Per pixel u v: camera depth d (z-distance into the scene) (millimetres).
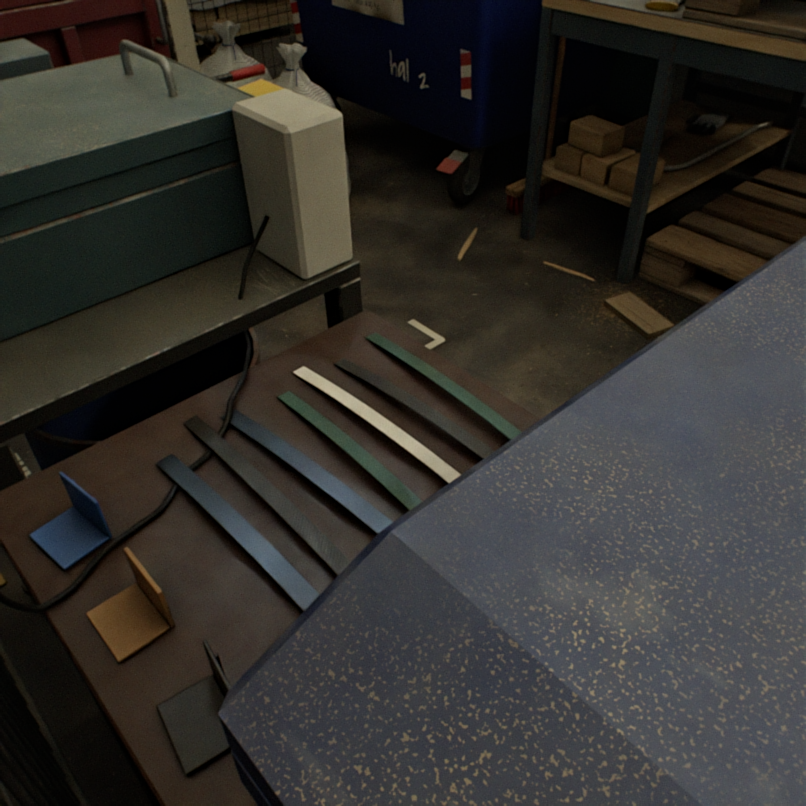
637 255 2631
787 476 369
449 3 2508
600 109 3230
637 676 291
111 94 978
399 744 294
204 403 832
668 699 284
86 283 917
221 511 693
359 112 3768
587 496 362
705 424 399
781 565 329
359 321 948
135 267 950
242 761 331
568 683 289
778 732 274
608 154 2452
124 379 852
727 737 273
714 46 1938
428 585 328
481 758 283
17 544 687
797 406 408
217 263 1017
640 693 286
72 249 885
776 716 278
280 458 763
